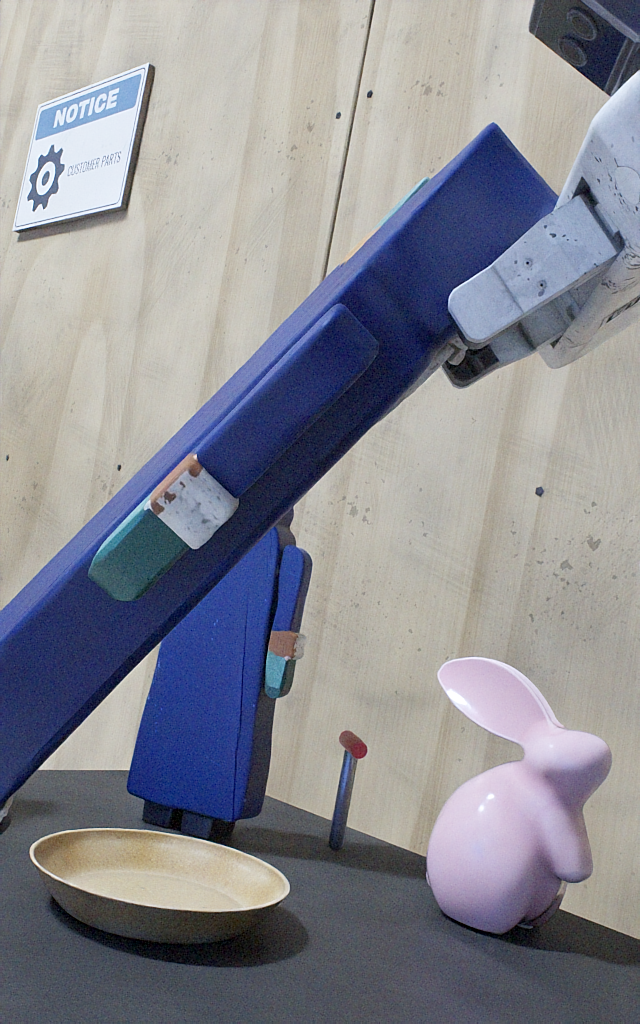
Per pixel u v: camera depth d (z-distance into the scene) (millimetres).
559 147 962
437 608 960
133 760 787
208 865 643
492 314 314
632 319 428
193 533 302
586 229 303
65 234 1554
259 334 1205
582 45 362
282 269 1198
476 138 344
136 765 786
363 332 305
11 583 1477
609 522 857
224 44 1361
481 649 919
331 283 361
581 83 958
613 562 848
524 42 1014
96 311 1456
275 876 611
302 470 326
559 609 874
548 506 899
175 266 1345
